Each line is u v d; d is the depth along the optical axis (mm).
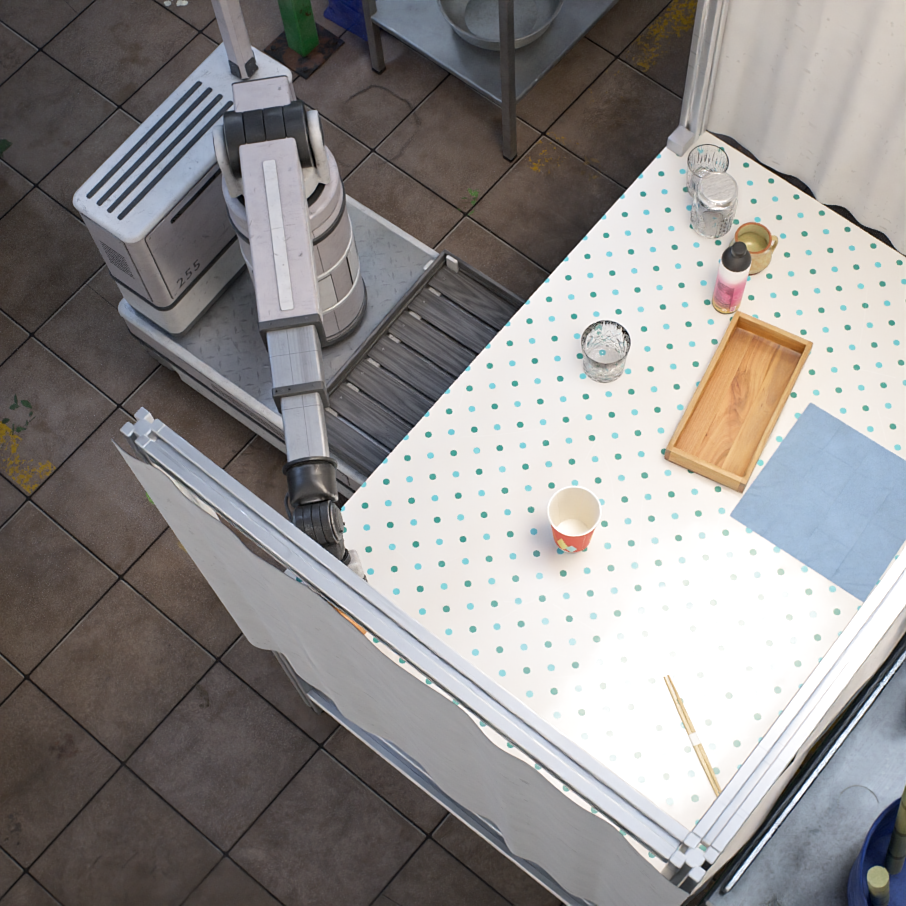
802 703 1708
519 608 2648
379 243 3452
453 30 3686
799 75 2683
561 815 1818
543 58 3646
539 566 2676
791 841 2390
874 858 2371
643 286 2879
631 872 1805
